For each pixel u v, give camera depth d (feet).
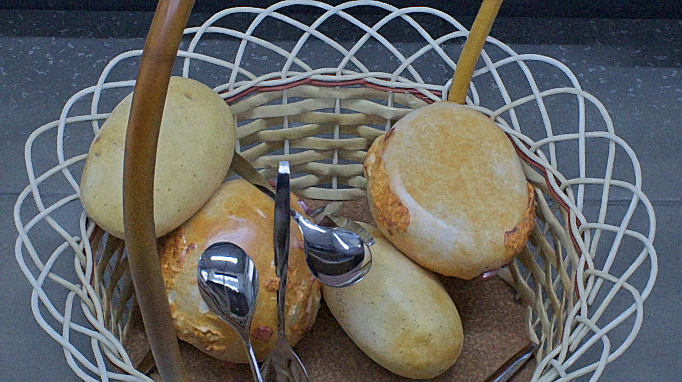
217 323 2.863
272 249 2.867
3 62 3.656
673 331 3.221
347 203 3.299
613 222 3.403
